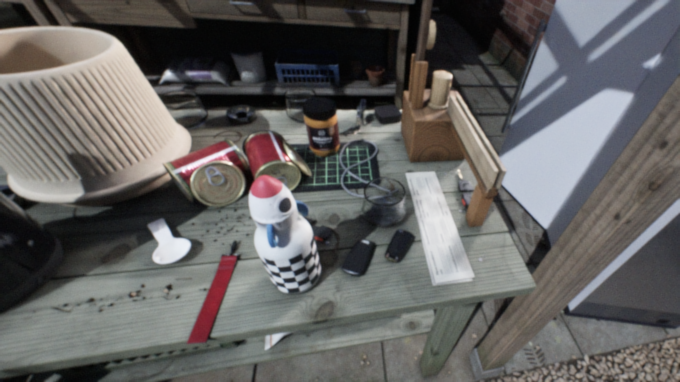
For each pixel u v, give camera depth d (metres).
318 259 0.478
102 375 0.792
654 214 0.457
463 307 0.669
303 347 0.894
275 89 1.996
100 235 0.514
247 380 1.014
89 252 0.490
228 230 0.548
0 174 0.584
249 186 0.635
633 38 0.977
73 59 0.562
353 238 0.568
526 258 1.514
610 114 1.104
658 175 0.396
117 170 0.524
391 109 0.891
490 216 0.651
